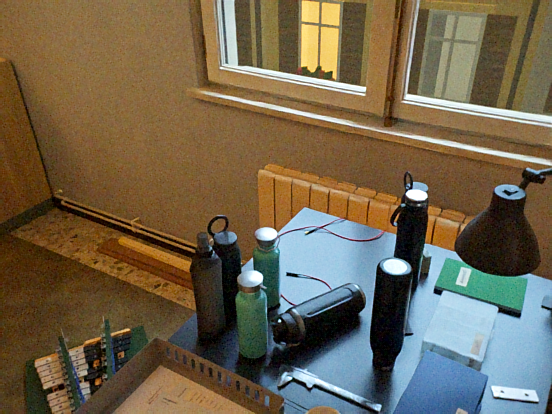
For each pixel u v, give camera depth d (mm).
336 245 1640
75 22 2471
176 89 2351
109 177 2900
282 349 1292
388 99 1883
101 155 2843
